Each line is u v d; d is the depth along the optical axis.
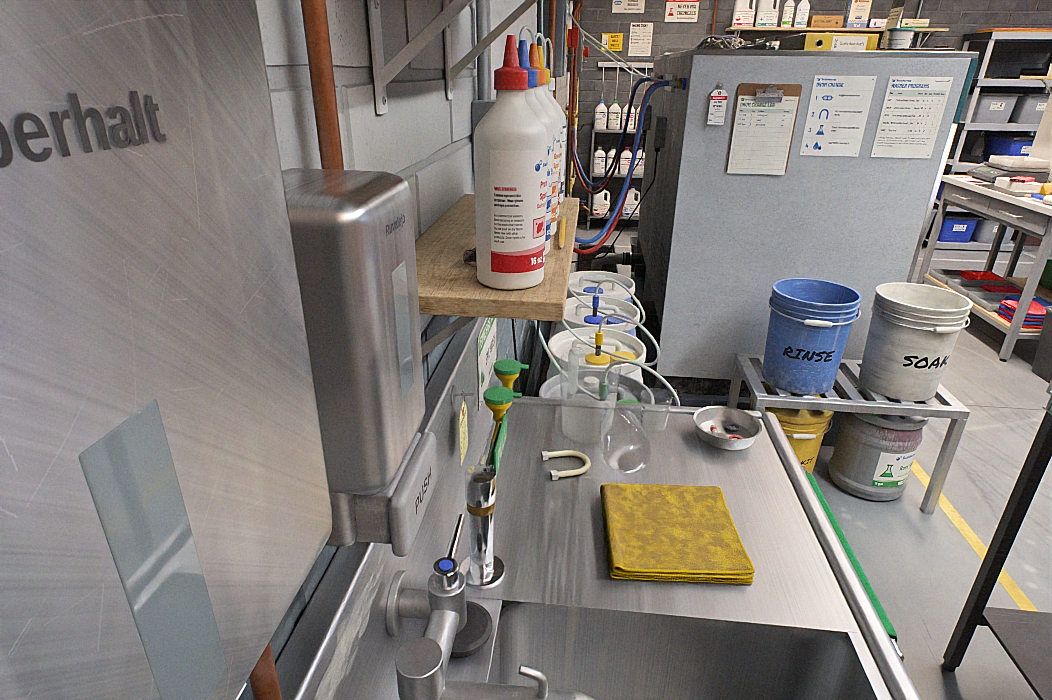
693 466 1.132
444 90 0.853
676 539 0.934
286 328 0.208
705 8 5.796
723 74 2.294
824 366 2.262
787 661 0.837
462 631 0.773
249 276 0.183
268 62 0.398
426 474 0.456
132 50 0.133
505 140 0.527
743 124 2.350
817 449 2.449
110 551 0.135
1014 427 3.028
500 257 0.570
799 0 5.703
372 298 0.341
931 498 2.391
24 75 0.109
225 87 0.167
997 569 1.624
